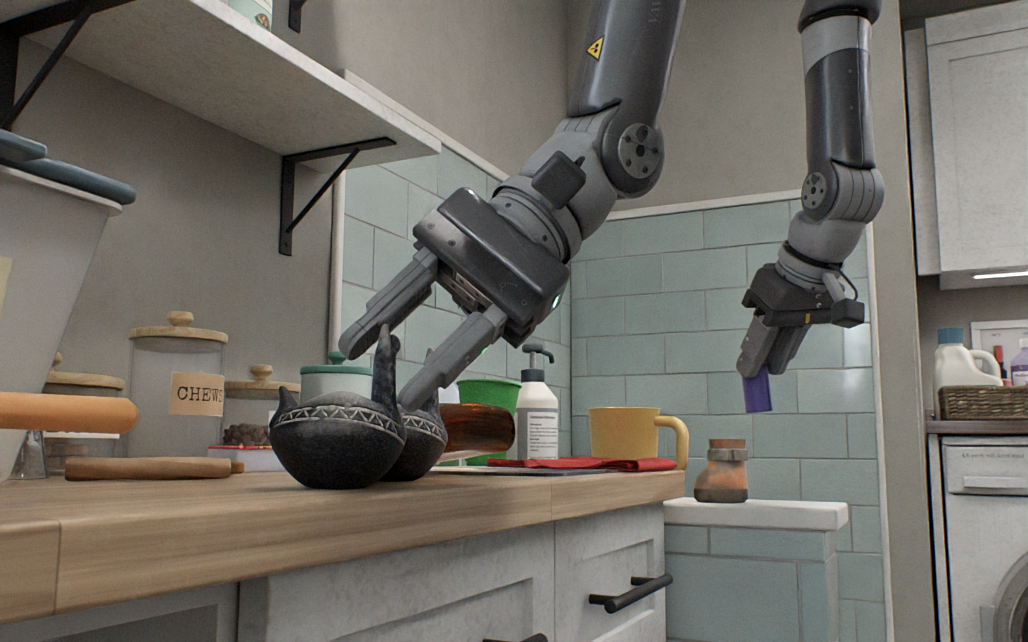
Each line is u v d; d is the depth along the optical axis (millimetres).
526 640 608
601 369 2124
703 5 2132
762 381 1000
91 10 803
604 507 765
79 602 292
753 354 972
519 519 606
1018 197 2505
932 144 2637
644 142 581
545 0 2164
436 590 548
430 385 518
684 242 2070
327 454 484
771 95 2030
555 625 716
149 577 318
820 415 1885
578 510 708
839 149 860
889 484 1817
